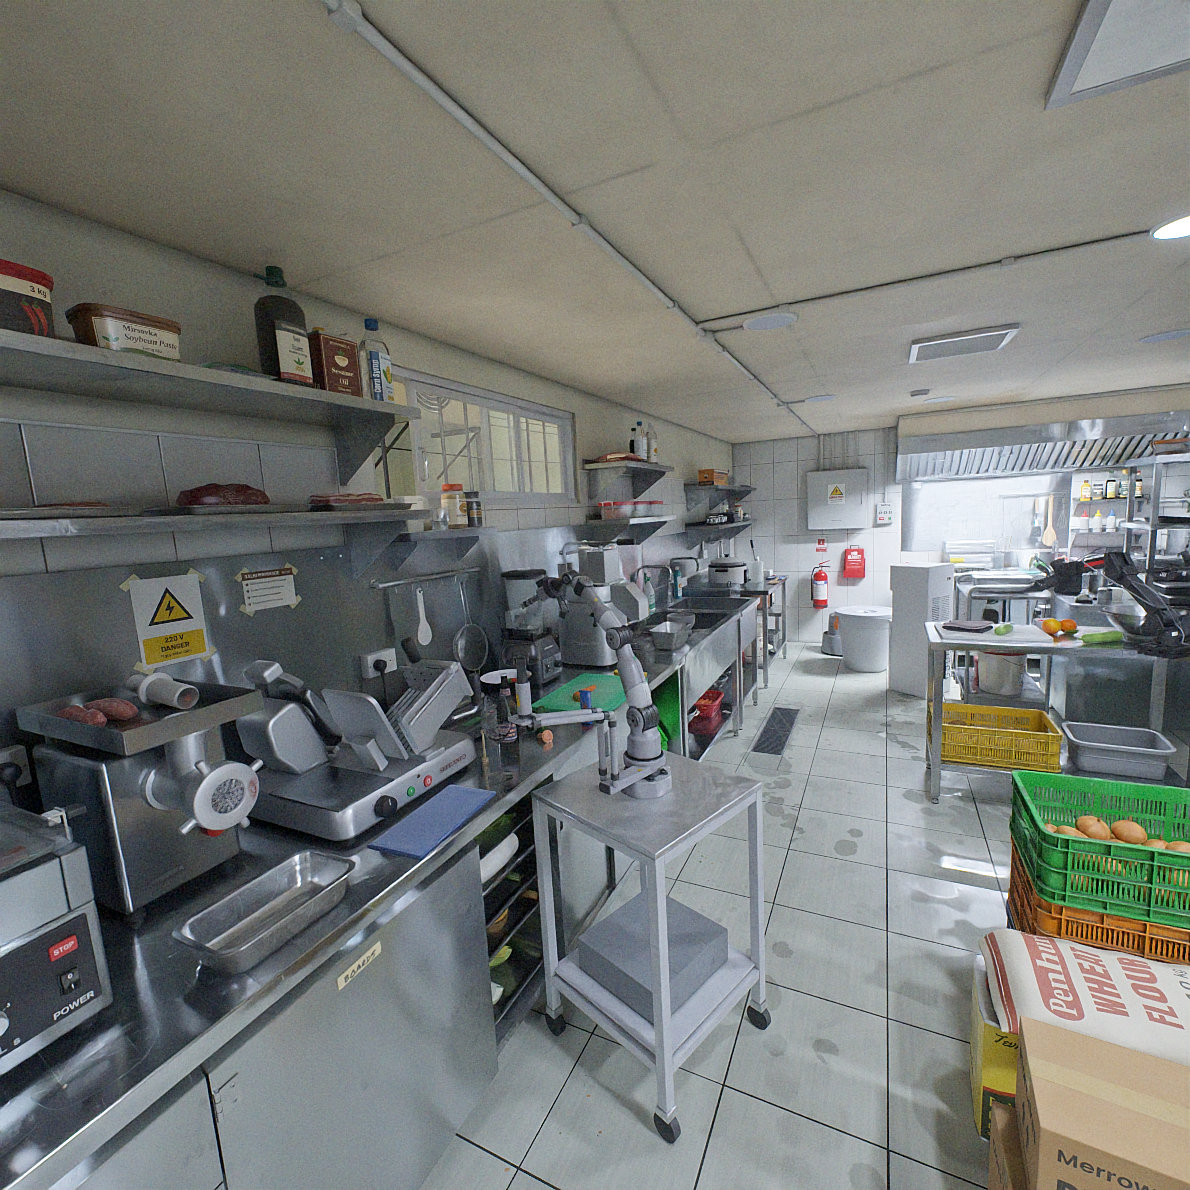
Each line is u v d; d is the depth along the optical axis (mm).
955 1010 1766
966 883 2338
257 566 1595
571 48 871
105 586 1284
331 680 1813
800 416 4738
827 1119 1476
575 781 1709
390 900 1131
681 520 4941
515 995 1652
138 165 1086
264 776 1464
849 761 3485
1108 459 4963
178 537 1424
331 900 1059
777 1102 1524
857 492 5909
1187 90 1042
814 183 1278
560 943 1831
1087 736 2919
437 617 2240
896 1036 1692
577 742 1818
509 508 2677
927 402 4335
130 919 1067
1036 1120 1019
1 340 917
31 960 773
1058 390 4182
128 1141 768
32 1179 656
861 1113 1485
